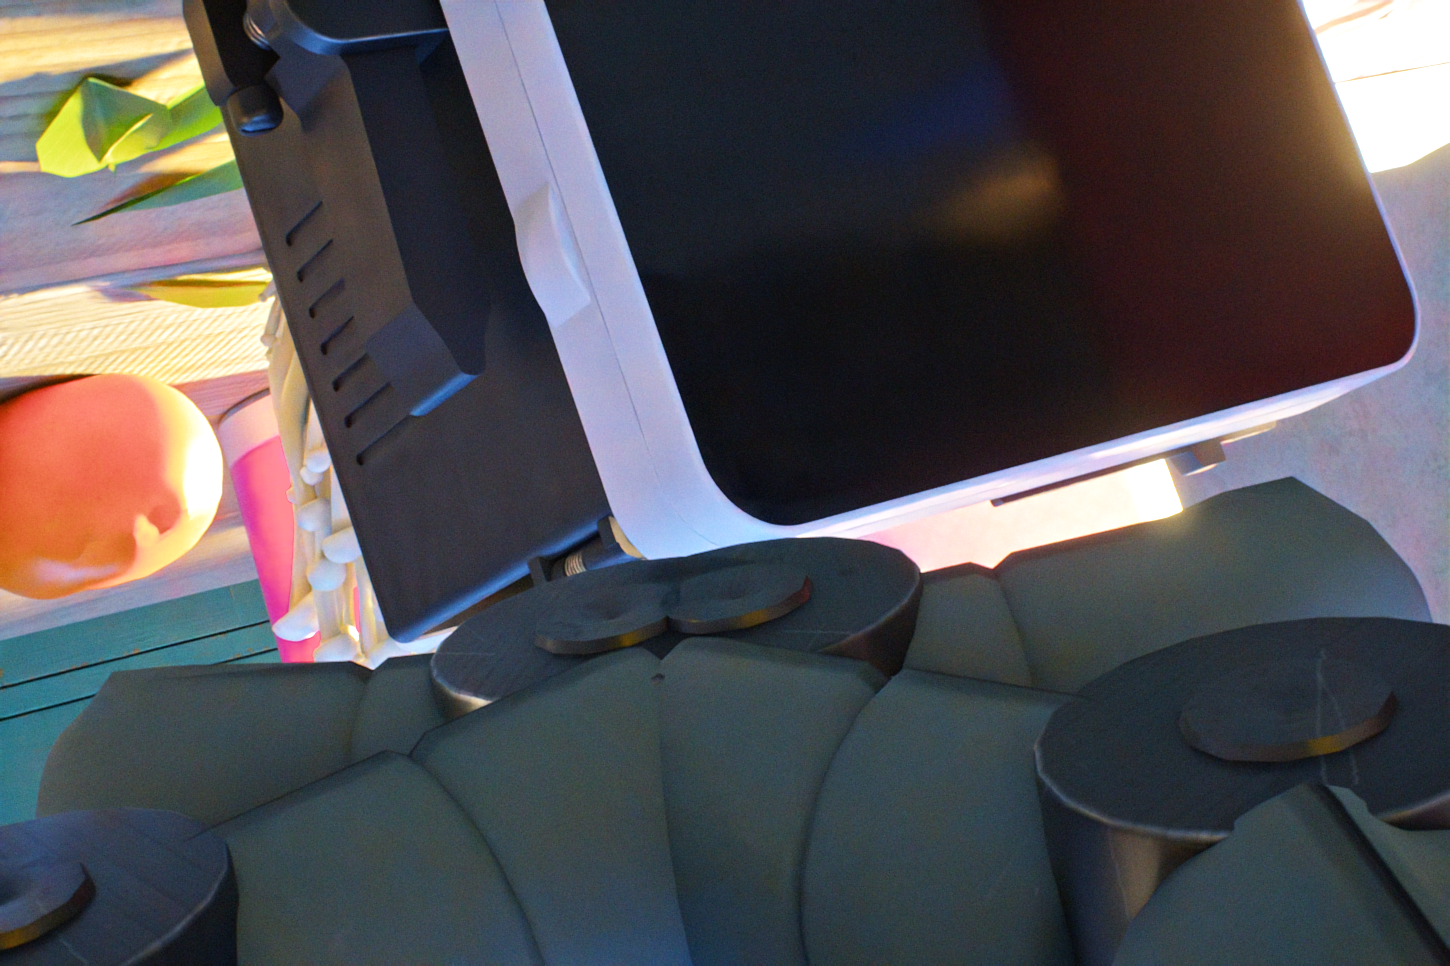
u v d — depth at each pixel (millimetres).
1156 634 105
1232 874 76
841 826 92
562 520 343
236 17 348
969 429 336
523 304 340
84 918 88
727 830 96
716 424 315
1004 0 363
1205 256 369
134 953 85
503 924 94
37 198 474
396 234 331
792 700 97
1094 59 369
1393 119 809
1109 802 82
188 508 604
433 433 366
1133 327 358
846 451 325
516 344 343
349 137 337
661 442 317
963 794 89
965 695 93
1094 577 106
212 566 951
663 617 107
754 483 316
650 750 99
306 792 96
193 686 113
